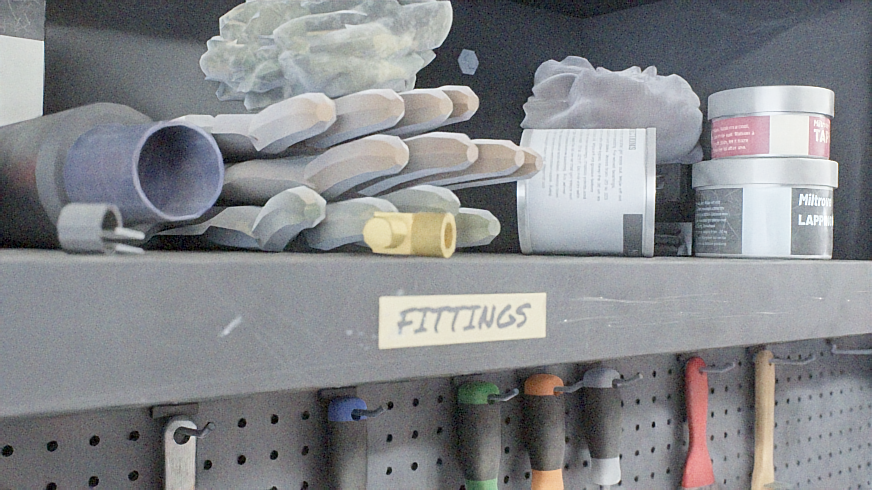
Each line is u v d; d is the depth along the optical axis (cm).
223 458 63.2
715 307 46.3
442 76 74.1
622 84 63.0
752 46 71.1
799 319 51.4
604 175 49.6
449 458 76.0
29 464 55.2
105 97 57.0
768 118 57.3
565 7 80.4
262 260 30.3
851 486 119.0
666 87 64.2
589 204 49.8
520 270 37.7
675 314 44.3
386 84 42.4
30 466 55.2
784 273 50.4
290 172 44.7
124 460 58.8
